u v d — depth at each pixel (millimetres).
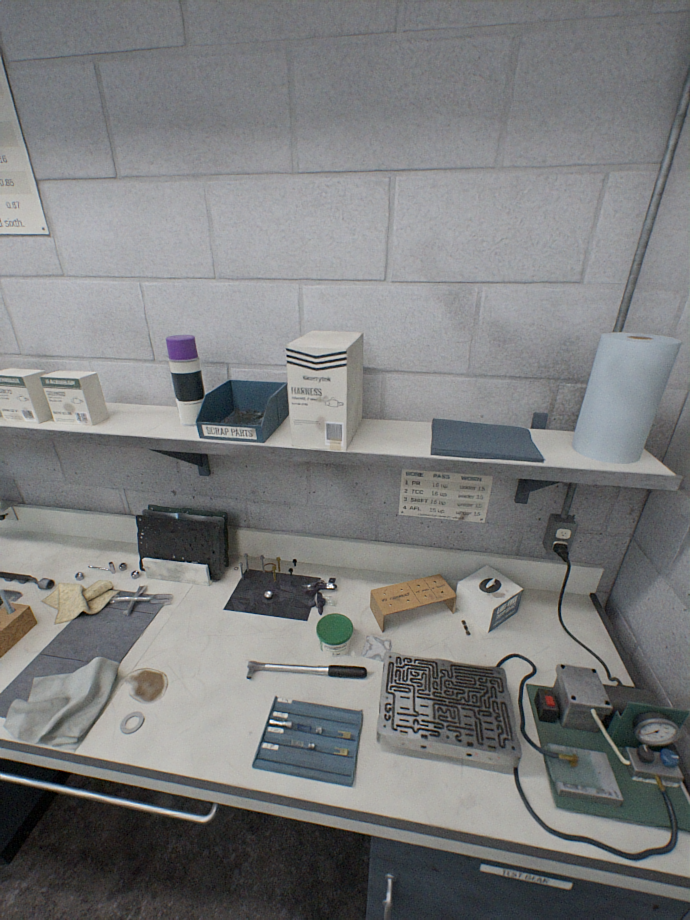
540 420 972
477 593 1051
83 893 1269
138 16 775
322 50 754
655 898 667
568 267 841
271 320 988
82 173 912
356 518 1204
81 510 1362
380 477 1130
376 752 788
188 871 1316
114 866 1325
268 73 782
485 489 1091
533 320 895
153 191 906
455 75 740
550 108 738
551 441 896
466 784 741
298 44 758
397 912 857
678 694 864
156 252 962
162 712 855
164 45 789
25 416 972
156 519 1179
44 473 1325
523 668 953
